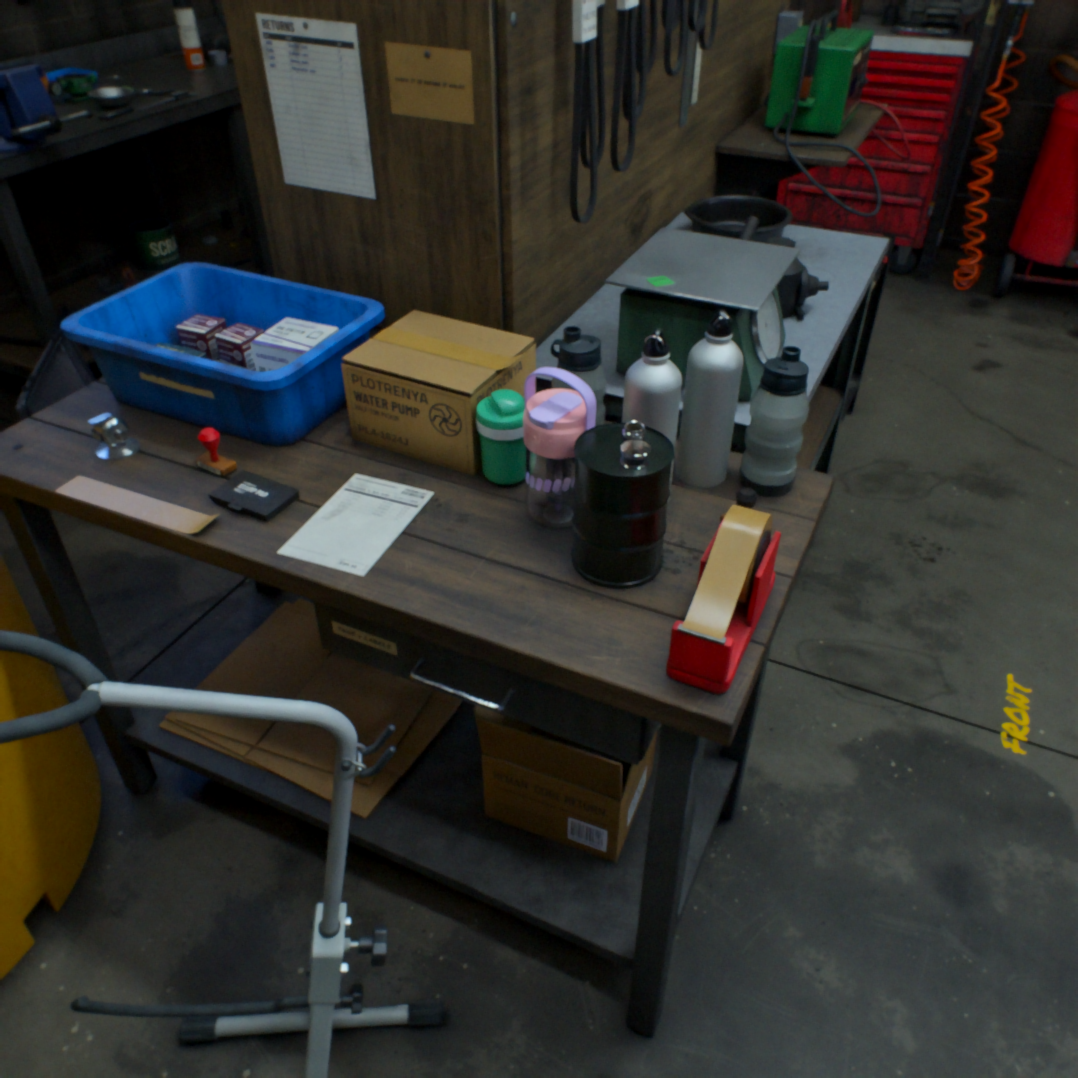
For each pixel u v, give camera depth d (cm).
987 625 245.2
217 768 183.3
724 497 143.1
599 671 113.4
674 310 153.3
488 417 137.2
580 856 167.8
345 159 156.8
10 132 265.9
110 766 208.5
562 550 132.2
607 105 173.9
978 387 347.3
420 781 180.7
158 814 198.5
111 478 146.4
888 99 391.6
